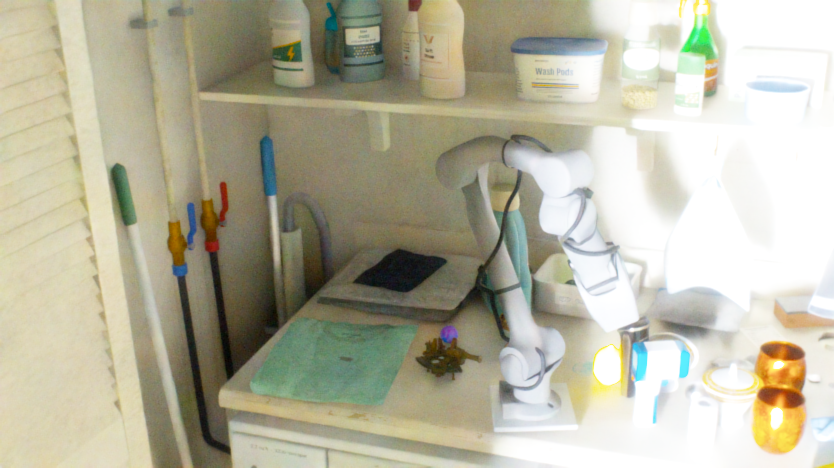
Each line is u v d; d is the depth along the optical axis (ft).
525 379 5.693
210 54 7.153
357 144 7.896
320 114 7.906
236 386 6.314
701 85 6.070
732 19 6.652
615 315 5.617
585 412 5.934
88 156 4.904
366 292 7.205
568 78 6.398
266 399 6.193
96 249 5.042
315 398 6.070
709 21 6.705
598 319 5.633
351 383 6.186
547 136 7.367
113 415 5.356
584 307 6.995
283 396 6.105
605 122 6.170
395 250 7.774
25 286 4.657
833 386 6.108
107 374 5.293
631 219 7.388
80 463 5.134
